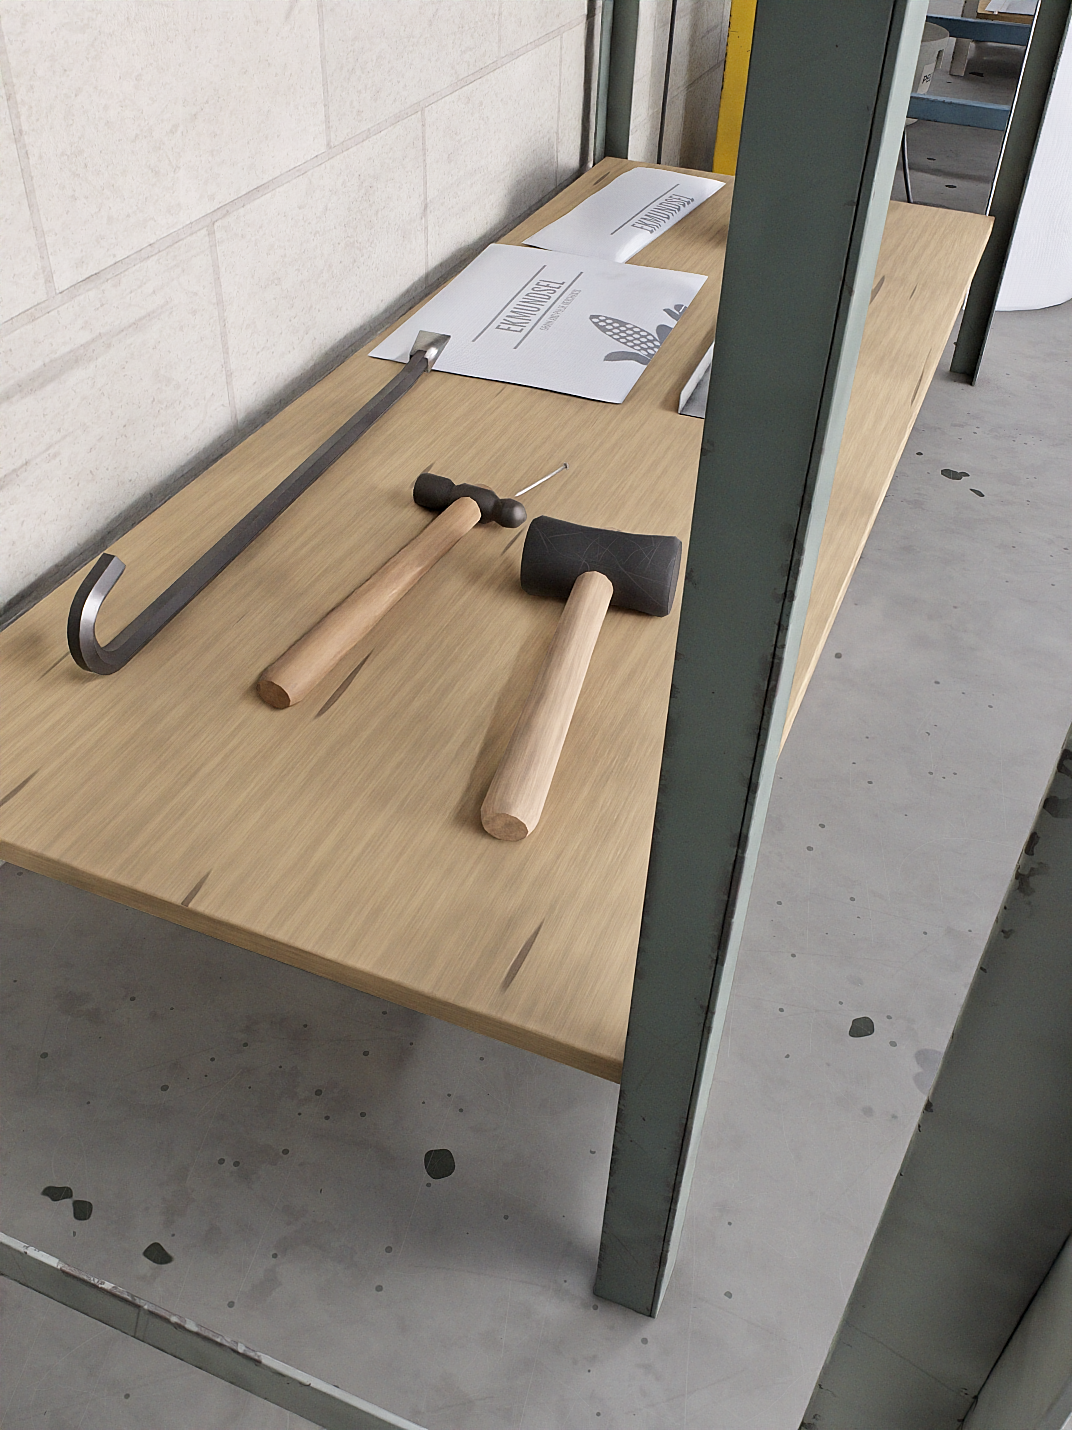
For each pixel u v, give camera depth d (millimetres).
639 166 1808
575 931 724
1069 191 1910
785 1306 787
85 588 841
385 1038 930
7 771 811
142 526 1038
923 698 1255
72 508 1008
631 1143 679
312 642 883
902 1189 316
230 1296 782
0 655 902
